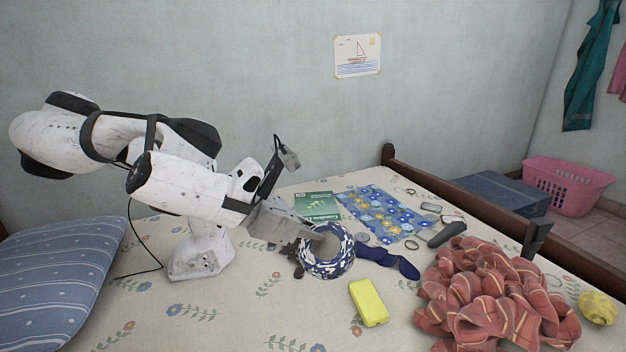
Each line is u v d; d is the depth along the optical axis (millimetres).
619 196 2037
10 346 627
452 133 2039
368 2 1420
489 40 1863
